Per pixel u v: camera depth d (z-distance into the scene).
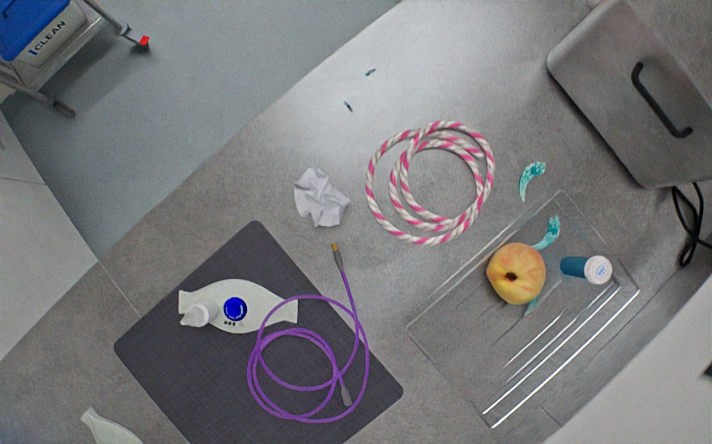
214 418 0.671
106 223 1.585
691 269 0.649
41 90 1.603
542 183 0.686
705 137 0.472
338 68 0.692
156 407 0.674
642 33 0.453
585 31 0.542
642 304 0.679
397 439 0.673
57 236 1.339
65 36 1.377
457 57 0.693
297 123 0.690
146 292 0.681
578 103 0.667
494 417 0.674
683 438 0.089
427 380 0.676
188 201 0.686
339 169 0.687
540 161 0.687
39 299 1.061
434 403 0.675
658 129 0.542
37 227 1.266
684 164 0.539
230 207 0.685
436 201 0.685
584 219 0.684
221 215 0.685
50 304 1.089
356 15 1.610
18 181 1.325
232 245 0.680
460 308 0.680
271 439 0.670
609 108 0.607
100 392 0.675
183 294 0.676
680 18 0.434
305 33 1.608
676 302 0.615
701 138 0.479
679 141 0.520
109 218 1.585
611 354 0.643
